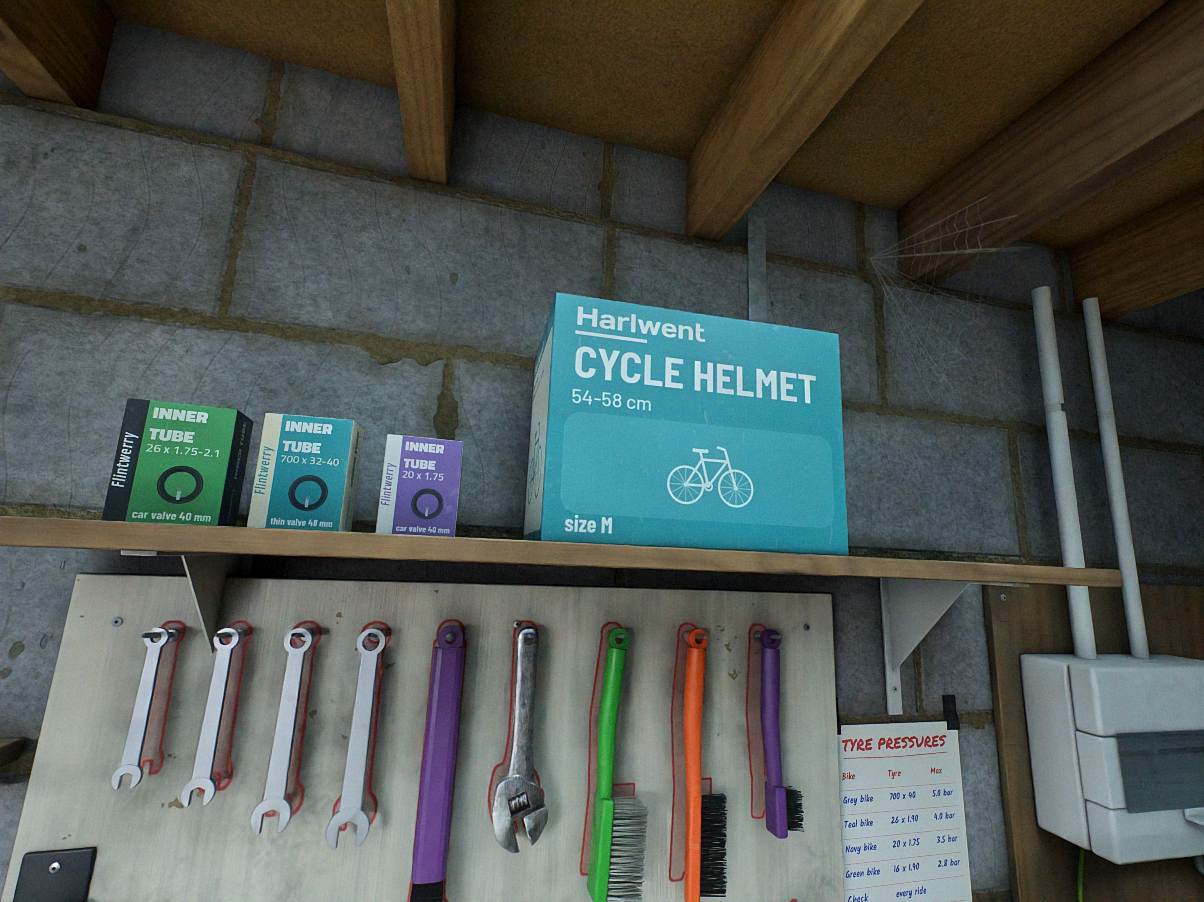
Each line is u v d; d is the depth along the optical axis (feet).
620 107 2.423
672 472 1.581
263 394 1.940
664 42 2.113
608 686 1.836
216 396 1.900
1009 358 2.943
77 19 1.932
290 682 1.616
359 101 2.327
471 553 1.343
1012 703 2.509
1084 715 2.277
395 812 1.714
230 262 1.988
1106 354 3.150
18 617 1.658
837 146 2.597
